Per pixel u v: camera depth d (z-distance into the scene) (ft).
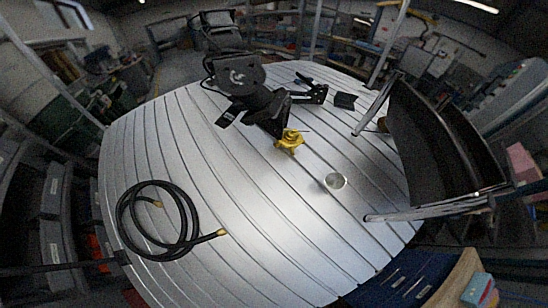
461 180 0.259
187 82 7.471
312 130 1.478
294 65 2.516
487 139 1.008
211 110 1.608
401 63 5.362
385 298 0.498
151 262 0.590
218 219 0.952
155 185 1.022
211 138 1.360
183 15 7.662
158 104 1.771
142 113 1.668
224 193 1.053
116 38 4.439
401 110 0.704
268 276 0.643
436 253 0.704
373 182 1.105
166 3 5.029
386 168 1.174
